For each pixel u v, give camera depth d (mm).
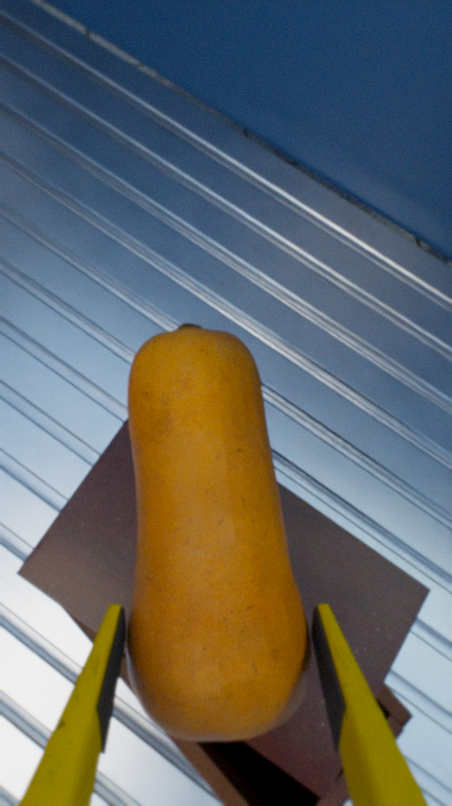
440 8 283
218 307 408
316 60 352
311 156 423
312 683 225
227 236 413
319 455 369
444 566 353
